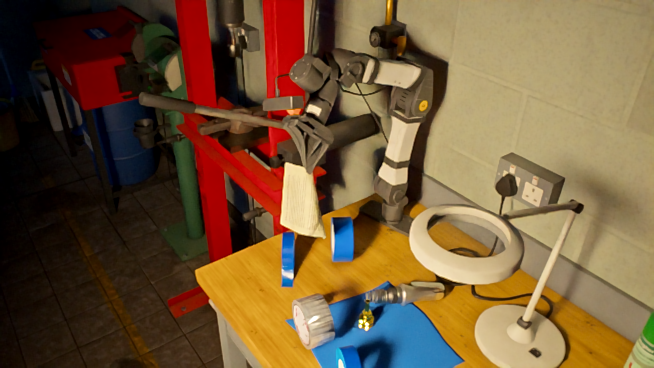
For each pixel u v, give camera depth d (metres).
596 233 1.173
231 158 1.814
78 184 3.295
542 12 1.112
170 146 3.538
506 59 1.219
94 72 2.612
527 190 1.230
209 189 2.191
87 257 2.720
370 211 1.551
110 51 2.698
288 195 1.204
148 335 2.298
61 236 2.861
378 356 1.123
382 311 1.231
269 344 1.146
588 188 1.154
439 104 1.436
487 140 1.341
